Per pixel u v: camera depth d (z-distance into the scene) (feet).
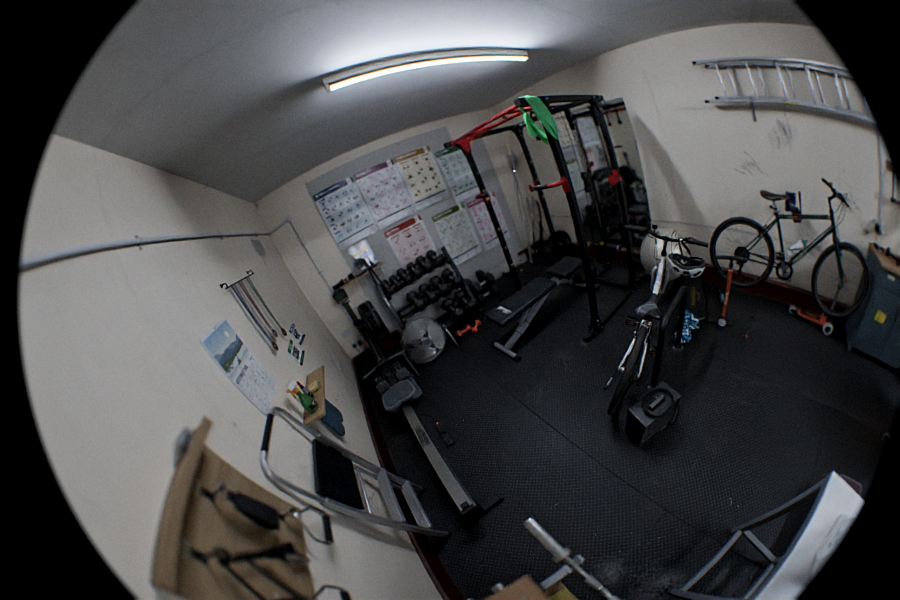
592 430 4.596
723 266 5.536
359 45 2.300
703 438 3.045
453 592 2.317
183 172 2.195
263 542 0.986
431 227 10.423
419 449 5.866
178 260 1.937
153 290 1.318
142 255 1.197
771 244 3.022
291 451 2.544
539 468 4.373
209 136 2.050
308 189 7.653
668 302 6.512
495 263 12.441
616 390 3.775
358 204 8.722
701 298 5.485
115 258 0.748
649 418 3.379
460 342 9.365
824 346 1.768
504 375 7.130
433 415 6.772
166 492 0.507
